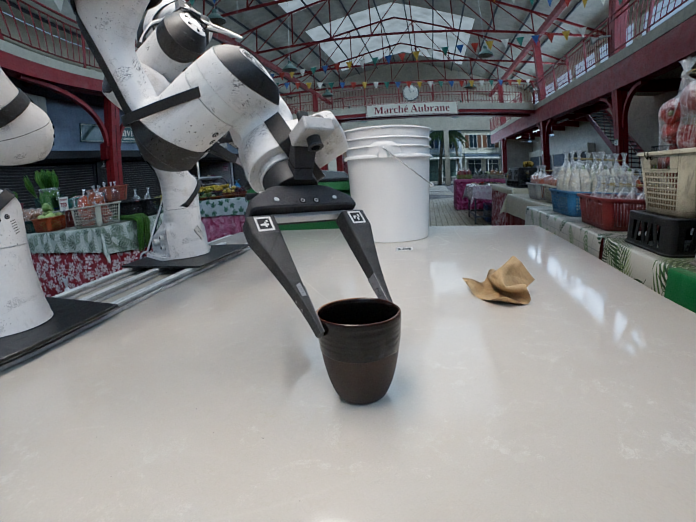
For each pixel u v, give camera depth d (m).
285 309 0.641
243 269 0.951
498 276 0.617
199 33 0.544
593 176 1.515
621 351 0.381
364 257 0.407
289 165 0.409
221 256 1.005
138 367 0.431
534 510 0.195
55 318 0.531
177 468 0.256
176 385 0.392
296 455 0.282
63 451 0.258
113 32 0.345
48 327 0.489
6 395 0.340
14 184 6.134
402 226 1.183
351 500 0.230
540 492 0.209
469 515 0.203
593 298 0.571
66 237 2.437
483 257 0.929
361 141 1.145
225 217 5.226
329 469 0.264
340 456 0.280
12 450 0.258
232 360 0.457
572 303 0.562
